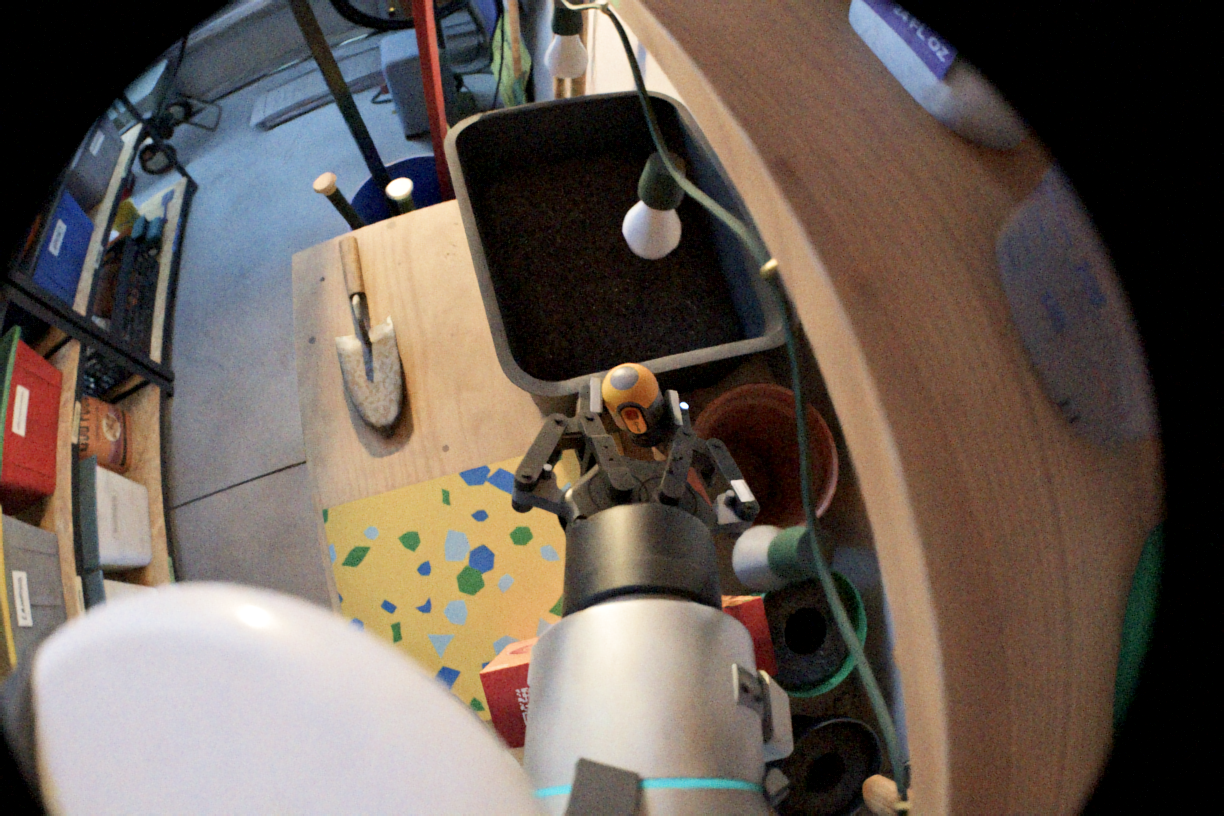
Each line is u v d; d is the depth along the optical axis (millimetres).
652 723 175
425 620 603
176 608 58
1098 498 98
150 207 1639
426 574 611
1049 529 97
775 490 600
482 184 614
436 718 57
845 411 116
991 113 96
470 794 51
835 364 114
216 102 1862
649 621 201
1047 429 101
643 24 130
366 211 1036
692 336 577
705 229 581
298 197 1710
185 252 1695
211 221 1713
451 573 611
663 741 170
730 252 546
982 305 106
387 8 1734
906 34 98
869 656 551
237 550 1522
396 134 1745
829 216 109
